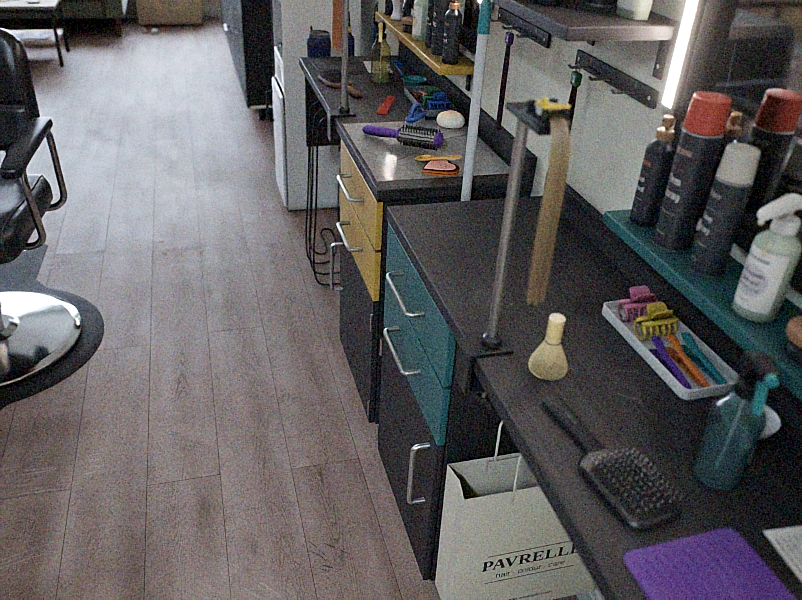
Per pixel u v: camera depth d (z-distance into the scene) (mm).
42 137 2158
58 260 3008
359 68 2581
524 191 1812
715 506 918
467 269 1401
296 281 2955
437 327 1351
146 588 1731
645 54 1310
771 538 877
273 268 3035
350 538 1883
